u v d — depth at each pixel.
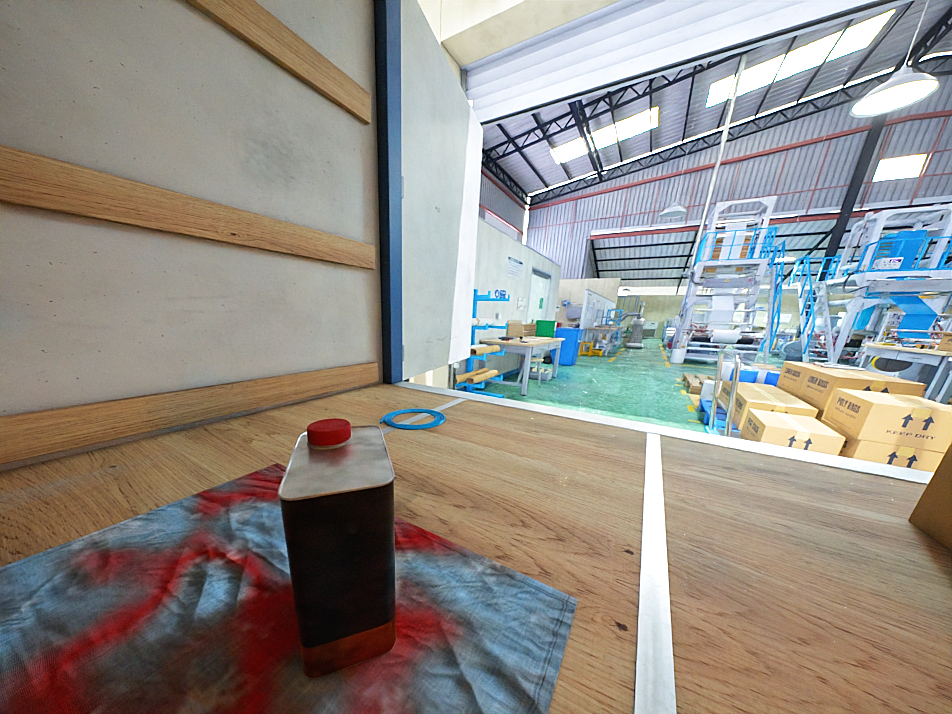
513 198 12.245
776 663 0.234
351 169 0.853
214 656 0.225
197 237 0.600
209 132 0.589
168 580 0.286
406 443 0.607
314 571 0.189
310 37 0.705
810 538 0.373
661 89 7.478
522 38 1.600
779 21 1.204
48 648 0.227
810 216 9.470
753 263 7.077
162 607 0.260
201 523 0.362
